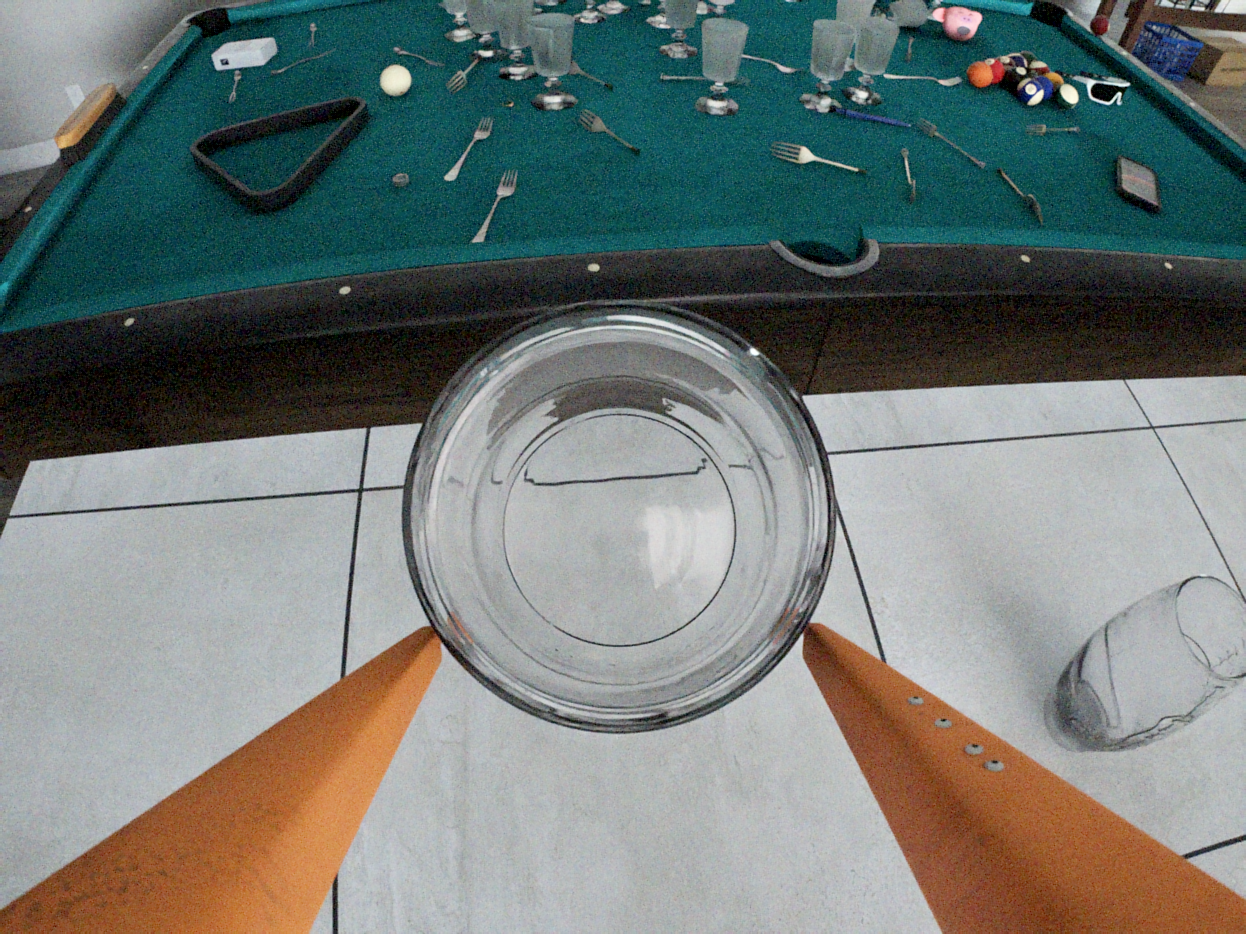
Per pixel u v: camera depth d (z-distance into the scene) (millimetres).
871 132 1115
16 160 2533
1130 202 1054
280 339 760
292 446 595
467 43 1318
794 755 450
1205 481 588
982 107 1224
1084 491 580
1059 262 855
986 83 1257
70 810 399
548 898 395
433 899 391
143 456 586
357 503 562
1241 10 4837
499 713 465
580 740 456
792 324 860
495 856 409
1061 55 1497
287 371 817
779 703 472
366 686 113
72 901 50
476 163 1018
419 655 133
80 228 960
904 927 379
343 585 519
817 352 907
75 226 965
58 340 743
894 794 93
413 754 446
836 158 1052
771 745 454
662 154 1037
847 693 117
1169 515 564
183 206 976
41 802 399
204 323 755
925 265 830
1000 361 961
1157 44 3607
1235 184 1158
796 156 1031
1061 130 1187
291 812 75
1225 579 523
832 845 414
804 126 1113
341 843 87
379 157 1036
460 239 902
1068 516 564
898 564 536
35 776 410
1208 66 3475
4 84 2279
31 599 495
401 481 576
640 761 448
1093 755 439
